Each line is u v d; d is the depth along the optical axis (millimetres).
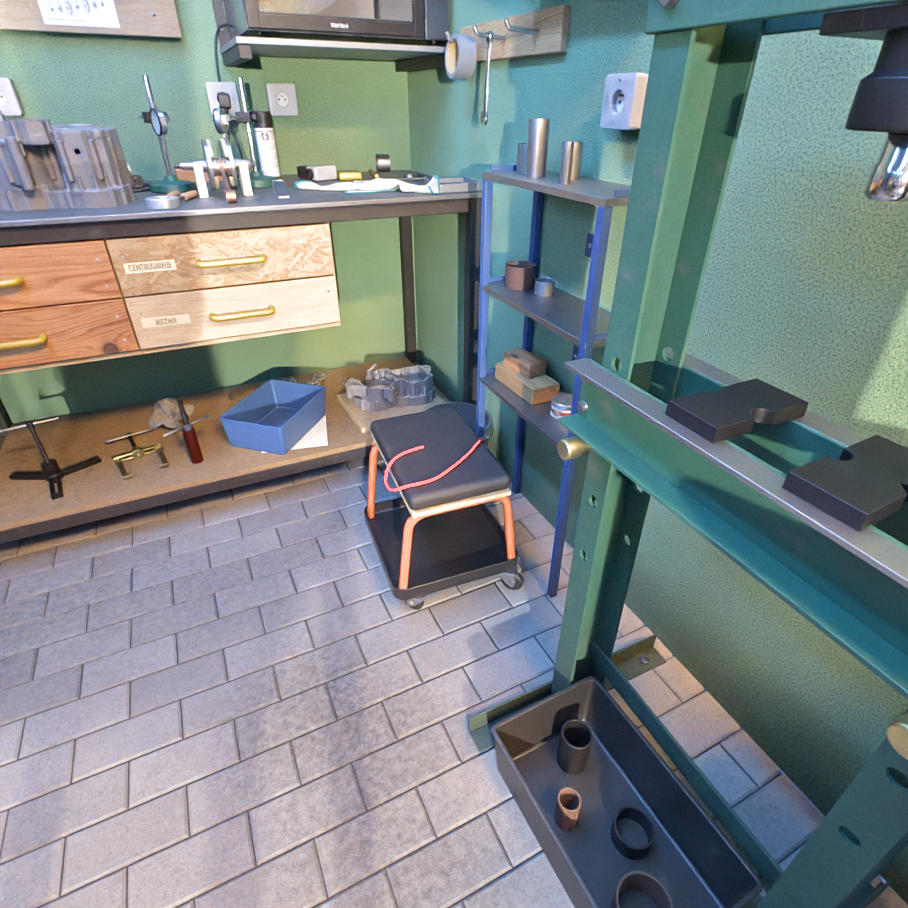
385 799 1040
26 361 1297
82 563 1558
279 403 2004
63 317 1286
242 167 1445
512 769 982
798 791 1056
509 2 1315
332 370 2303
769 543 589
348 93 1872
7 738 1131
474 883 927
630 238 683
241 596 1459
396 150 2026
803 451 647
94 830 990
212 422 1924
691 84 624
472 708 1195
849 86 716
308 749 1117
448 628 1376
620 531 998
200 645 1328
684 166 675
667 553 1250
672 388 803
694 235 707
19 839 978
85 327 1315
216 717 1173
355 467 1978
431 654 1310
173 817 1009
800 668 992
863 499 490
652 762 994
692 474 668
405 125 1998
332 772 1081
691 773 957
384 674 1264
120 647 1322
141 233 1271
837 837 605
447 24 1552
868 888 920
